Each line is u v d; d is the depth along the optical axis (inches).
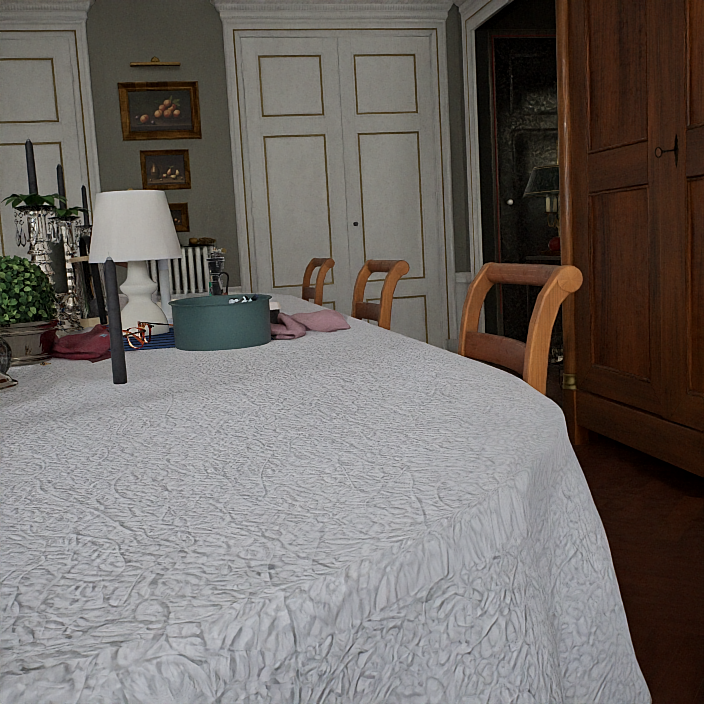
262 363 56.48
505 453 29.40
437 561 22.05
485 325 257.80
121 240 77.33
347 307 260.52
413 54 255.85
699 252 107.98
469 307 57.82
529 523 26.70
